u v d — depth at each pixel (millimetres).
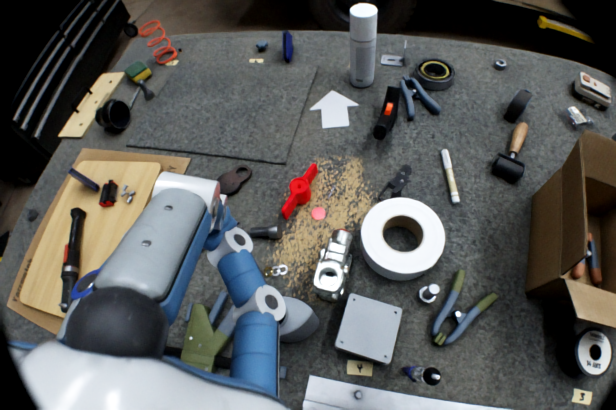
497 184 629
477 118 712
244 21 2415
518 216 593
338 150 707
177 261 65
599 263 528
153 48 997
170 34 2475
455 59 813
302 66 845
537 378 464
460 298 537
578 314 366
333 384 495
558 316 502
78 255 620
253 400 57
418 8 2279
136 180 710
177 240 68
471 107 729
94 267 619
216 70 879
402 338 519
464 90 756
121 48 2497
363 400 480
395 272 519
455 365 490
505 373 475
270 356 109
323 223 629
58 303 590
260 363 104
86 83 1899
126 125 818
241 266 130
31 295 604
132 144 783
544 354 478
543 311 509
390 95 685
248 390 60
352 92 786
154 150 769
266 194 674
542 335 492
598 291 405
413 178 655
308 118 760
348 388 490
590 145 463
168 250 64
